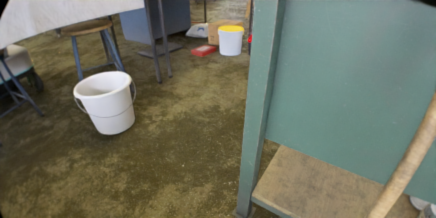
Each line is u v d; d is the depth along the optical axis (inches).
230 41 82.63
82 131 45.97
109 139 43.96
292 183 27.47
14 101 57.03
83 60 83.37
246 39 105.88
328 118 17.44
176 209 31.31
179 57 84.20
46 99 57.71
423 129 8.84
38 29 31.82
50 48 100.61
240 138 44.58
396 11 11.21
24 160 37.93
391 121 14.56
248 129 20.73
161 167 37.99
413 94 12.83
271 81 17.83
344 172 28.80
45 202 30.80
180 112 52.40
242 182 25.92
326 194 25.96
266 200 25.54
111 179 35.50
